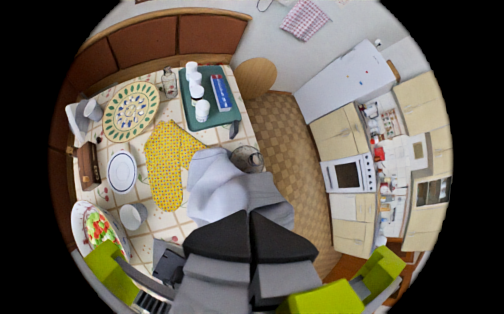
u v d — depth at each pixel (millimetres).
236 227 56
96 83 223
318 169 1633
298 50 765
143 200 217
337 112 1124
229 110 353
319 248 1434
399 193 771
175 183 259
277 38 615
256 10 350
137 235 185
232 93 360
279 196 147
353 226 1138
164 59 479
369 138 886
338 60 827
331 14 297
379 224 1002
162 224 227
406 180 666
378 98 860
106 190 163
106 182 167
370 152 893
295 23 435
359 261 1288
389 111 759
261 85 1157
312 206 1463
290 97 1666
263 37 595
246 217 76
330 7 234
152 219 218
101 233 100
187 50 481
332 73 977
